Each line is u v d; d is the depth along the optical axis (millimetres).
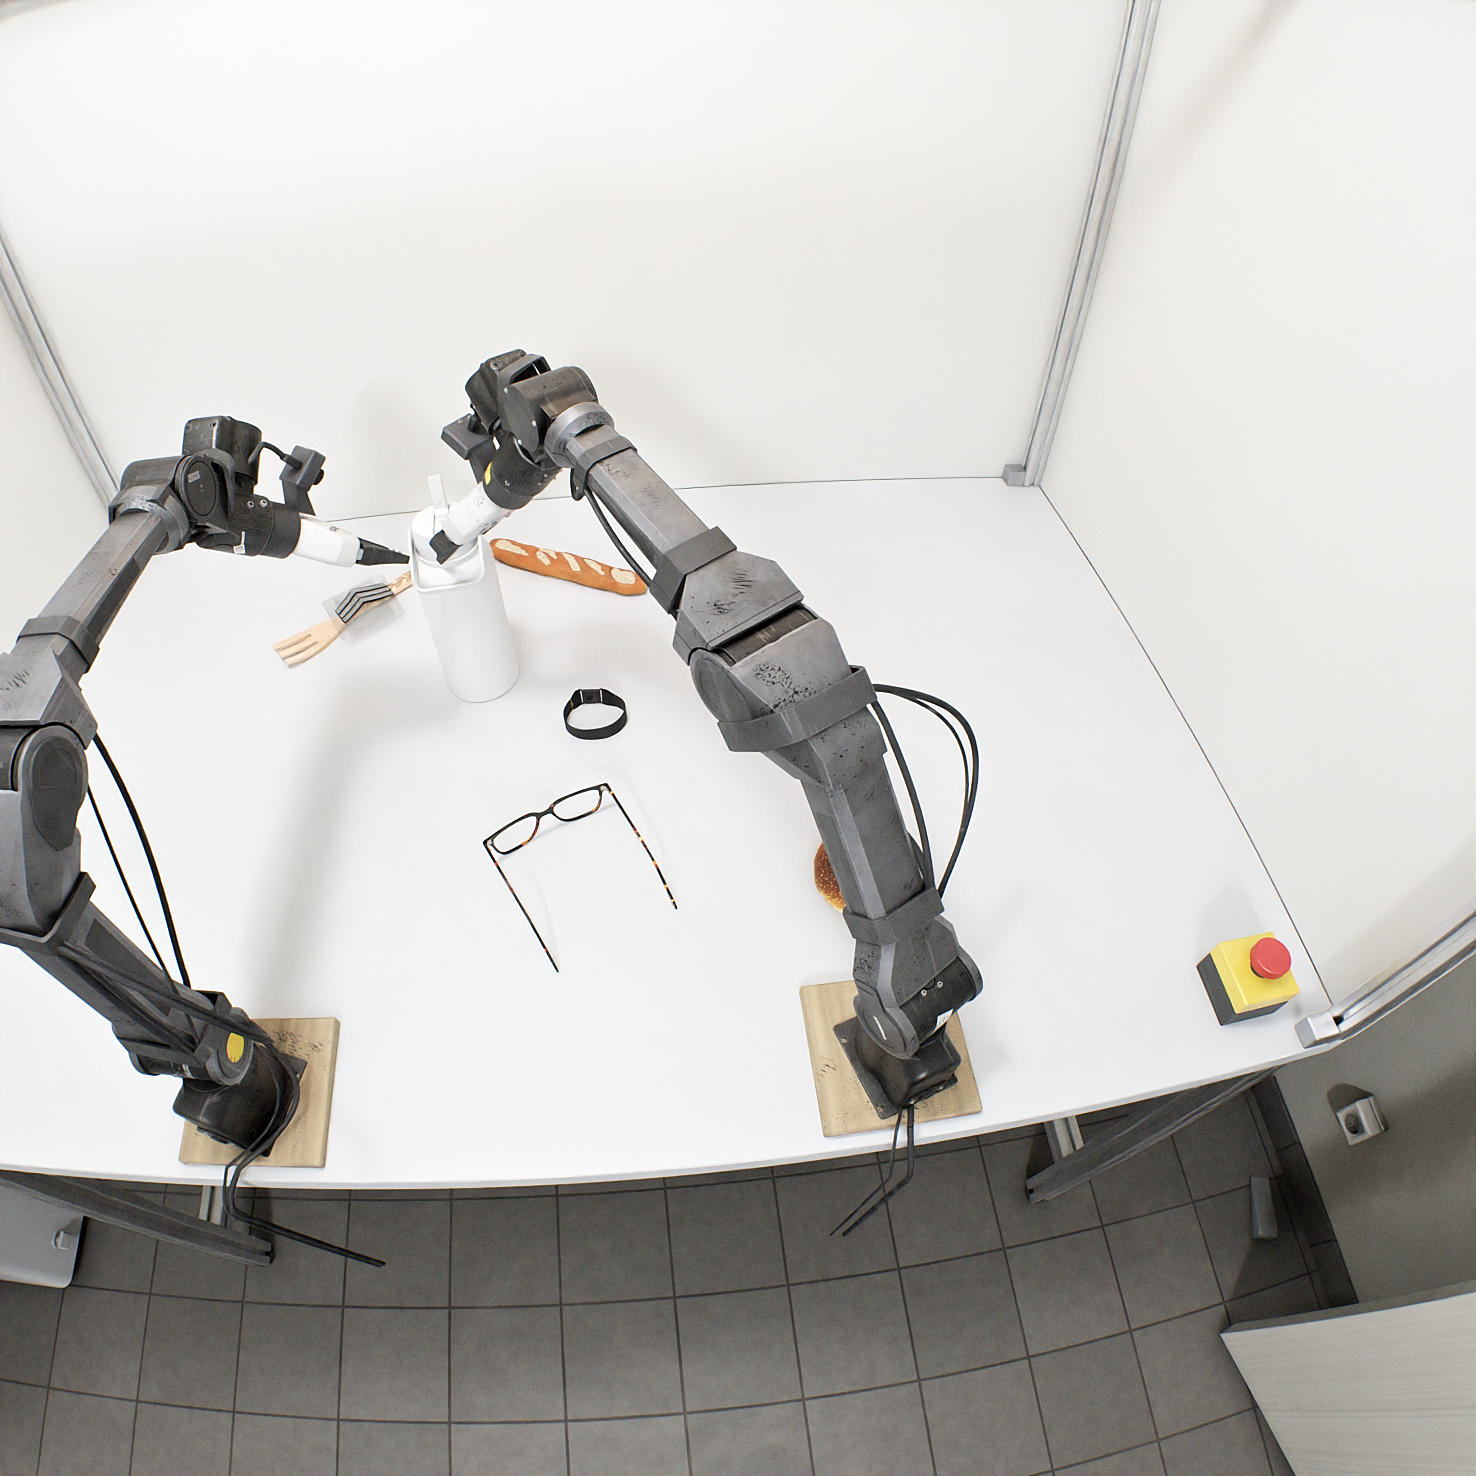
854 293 1081
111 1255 1273
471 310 1045
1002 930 802
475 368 1111
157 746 962
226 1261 1293
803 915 818
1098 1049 715
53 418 1011
